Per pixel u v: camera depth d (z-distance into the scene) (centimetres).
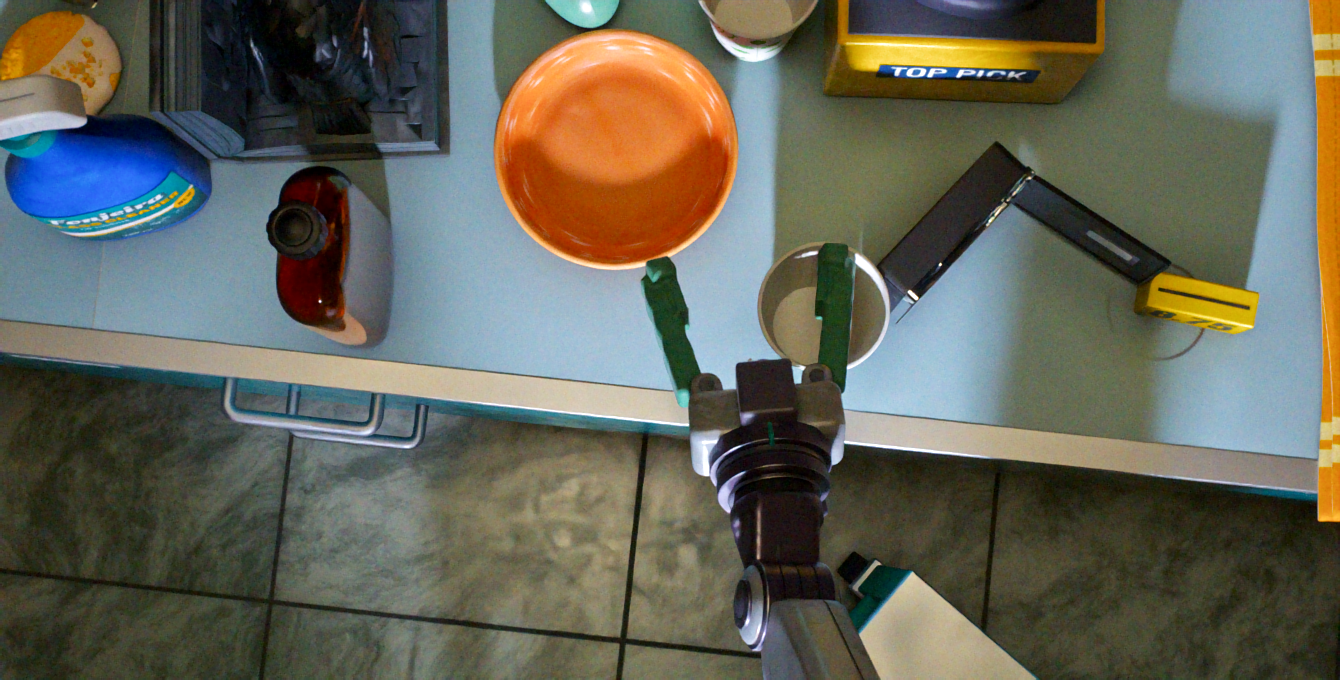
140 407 179.0
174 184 116.9
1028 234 124.3
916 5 111.7
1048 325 123.6
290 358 123.9
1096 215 115.4
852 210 124.6
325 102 117.2
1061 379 123.2
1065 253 124.1
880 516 177.1
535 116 124.6
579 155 124.2
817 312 112.7
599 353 123.7
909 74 118.3
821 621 95.5
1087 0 111.6
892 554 176.8
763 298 113.8
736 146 122.2
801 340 123.1
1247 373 123.1
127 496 178.1
